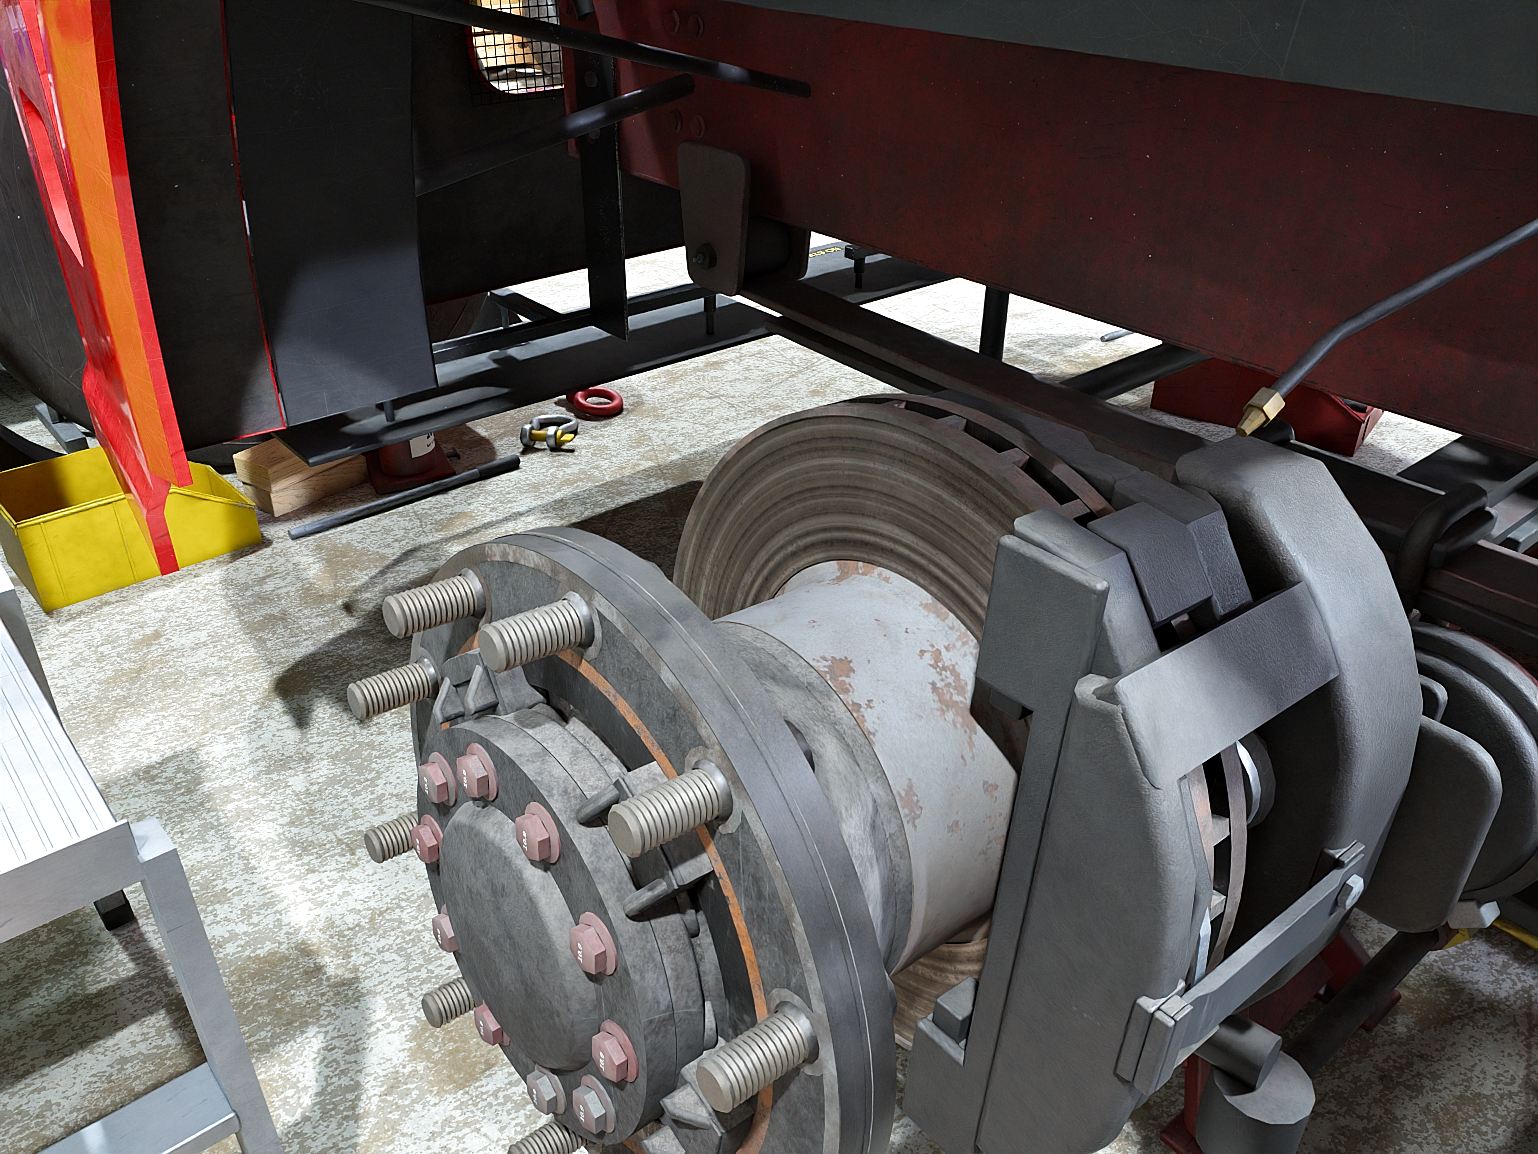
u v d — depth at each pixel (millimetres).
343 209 1144
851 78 1362
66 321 2019
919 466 660
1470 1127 1164
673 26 1556
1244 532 643
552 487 2312
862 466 695
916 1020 797
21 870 754
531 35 1100
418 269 1225
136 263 952
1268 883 690
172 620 1907
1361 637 639
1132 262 1165
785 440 741
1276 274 1060
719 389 2736
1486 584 967
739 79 1322
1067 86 1157
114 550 1957
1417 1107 1182
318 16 1018
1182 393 2604
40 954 1333
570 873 534
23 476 2015
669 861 502
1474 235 930
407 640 1864
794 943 478
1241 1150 839
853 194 1419
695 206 1545
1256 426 558
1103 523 583
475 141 1868
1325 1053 894
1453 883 701
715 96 1549
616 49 1177
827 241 3772
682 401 2675
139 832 825
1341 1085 1203
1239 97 1034
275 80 1033
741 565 811
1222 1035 839
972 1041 685
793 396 2704
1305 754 651
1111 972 570
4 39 1172
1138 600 562
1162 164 1108
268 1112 911
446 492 2291
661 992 524
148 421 1055
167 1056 1222
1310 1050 890
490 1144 1142
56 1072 1205
